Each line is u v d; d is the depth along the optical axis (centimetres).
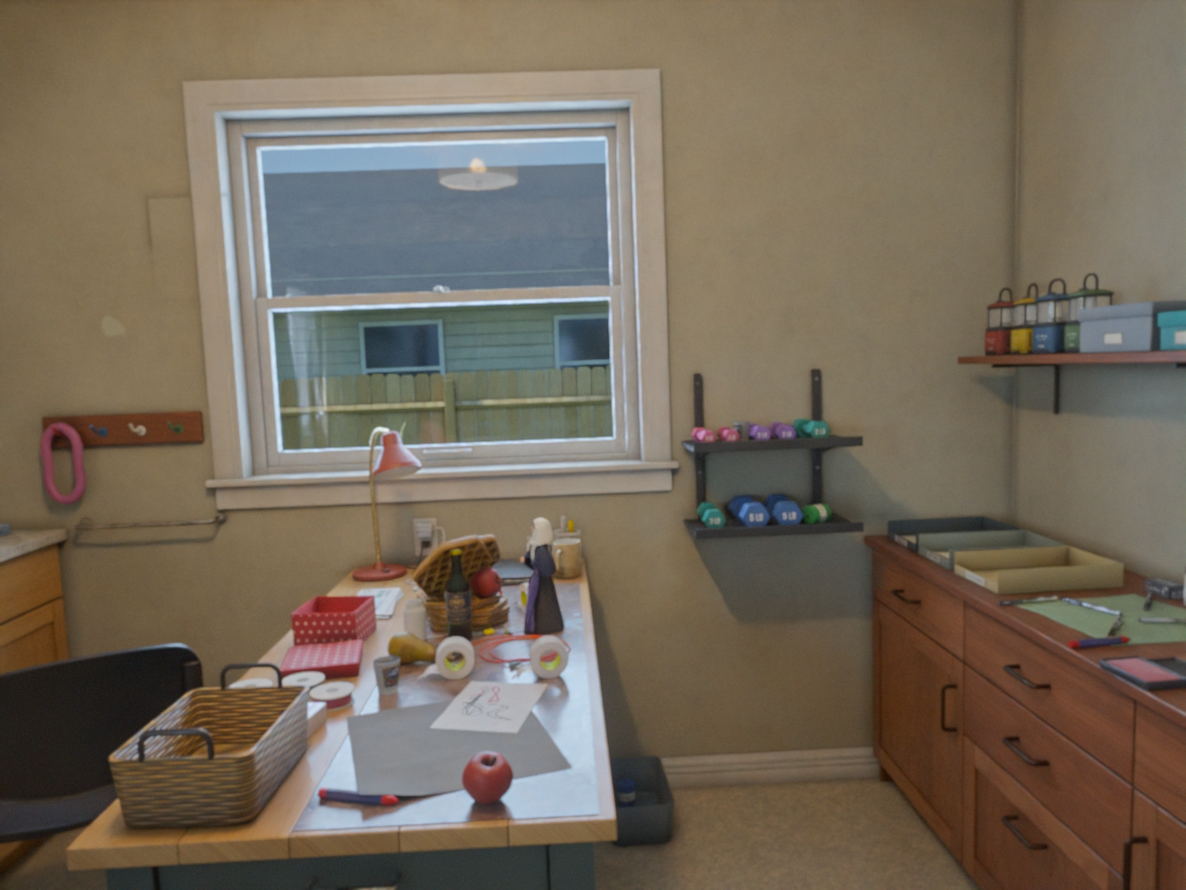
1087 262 221.5
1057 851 166.5
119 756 111.9
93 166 243.9
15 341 248.0
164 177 244.9
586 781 119.2
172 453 252.8
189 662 177.0
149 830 110.8
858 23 247.3
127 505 253.9
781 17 246.4
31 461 251.6
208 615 258.0
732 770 267.5
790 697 266.9
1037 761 167.0
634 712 265.7
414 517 257.2
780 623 264.5
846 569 263.5
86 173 244.1
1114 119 208.6
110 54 241.1
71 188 244.3
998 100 250.9
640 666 264.3
